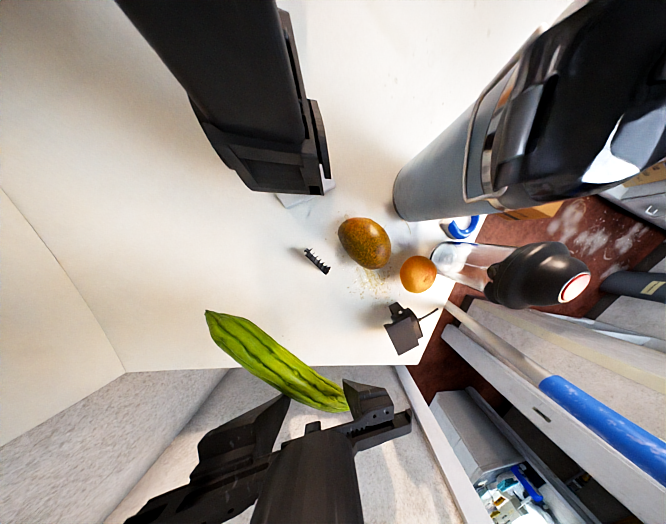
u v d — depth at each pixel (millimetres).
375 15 209
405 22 217
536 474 1719
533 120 89
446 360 2046
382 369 868
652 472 144
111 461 336
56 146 198
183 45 76
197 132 208
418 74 235
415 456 543
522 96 85
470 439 1833
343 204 272
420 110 250
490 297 231
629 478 766
